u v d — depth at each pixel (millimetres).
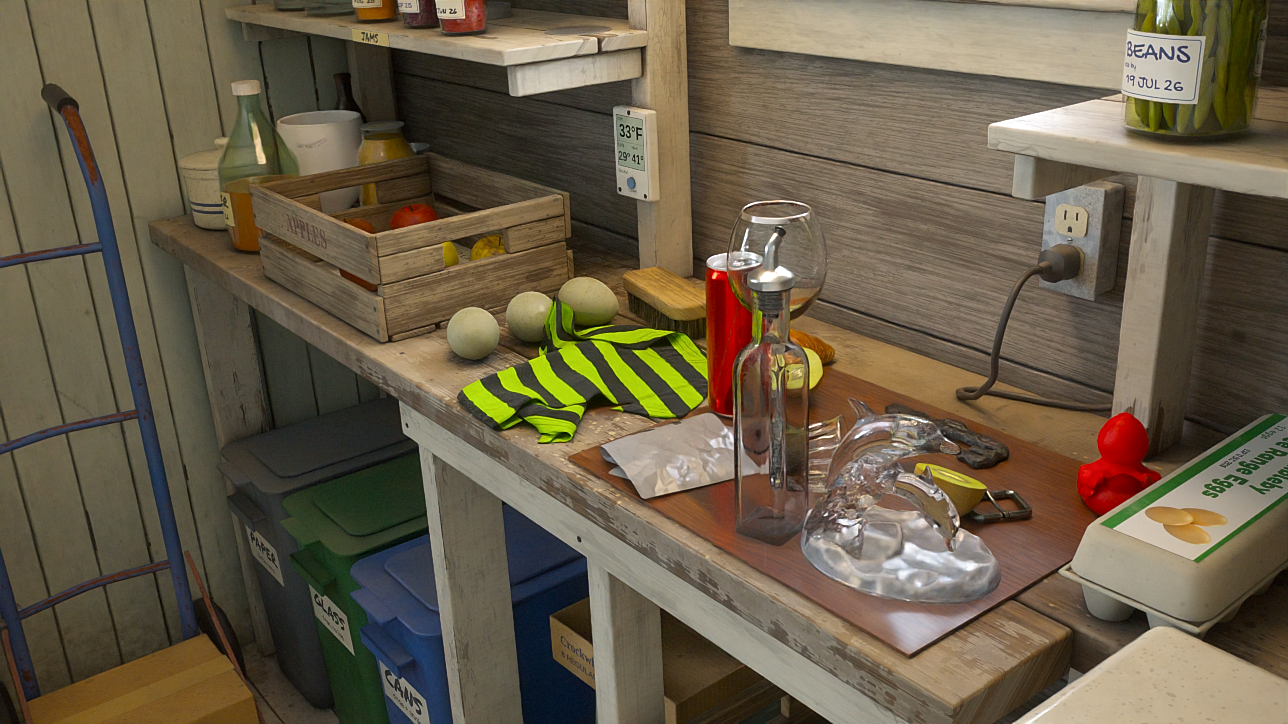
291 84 2165
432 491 1490
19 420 2035
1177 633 749
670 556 1011
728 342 1169
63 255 1821
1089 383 1223
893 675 825
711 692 1453
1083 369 1225
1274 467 922
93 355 2081
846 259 1450
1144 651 733
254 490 2081
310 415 2366
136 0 1970
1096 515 999
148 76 2013
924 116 1300
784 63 1446
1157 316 1038
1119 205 1132
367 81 2178
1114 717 678
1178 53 769
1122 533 842
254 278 1718
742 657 1012
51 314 2021
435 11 1599
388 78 2201
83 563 2169
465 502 1511
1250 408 1094
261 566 2202
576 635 1556
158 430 2187
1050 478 1061
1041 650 839
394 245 1417
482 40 1462
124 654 2263
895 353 1356
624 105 1551
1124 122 862
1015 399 1227
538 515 1239
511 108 1963
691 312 1398
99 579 2009
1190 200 1012
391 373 1379
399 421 2229
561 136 1869
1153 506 874
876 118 1355
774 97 1475
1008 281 1270
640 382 1302
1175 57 771
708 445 1117
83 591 1994
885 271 1405
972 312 1319
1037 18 1144
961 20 1212
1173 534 837
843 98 1386
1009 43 1175
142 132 2031
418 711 1726
